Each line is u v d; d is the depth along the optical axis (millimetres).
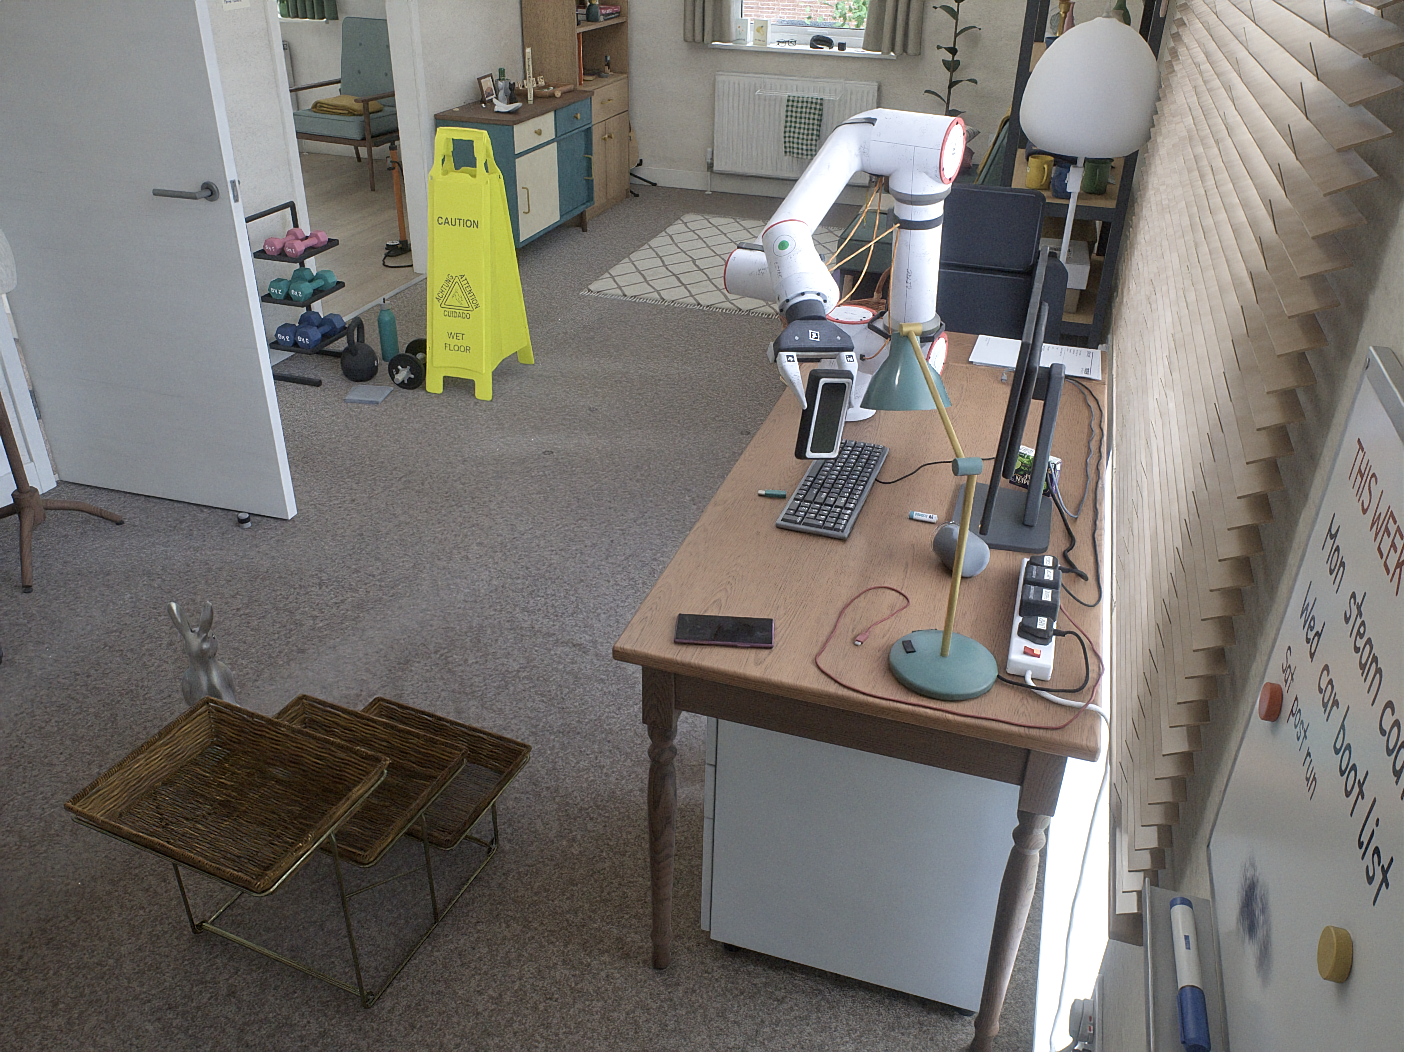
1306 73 1035
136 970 2022
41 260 3234
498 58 5914
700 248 6158
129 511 3486
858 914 1910
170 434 3412
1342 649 681
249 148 4235
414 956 2062
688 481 3742
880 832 1809
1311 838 676
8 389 3409
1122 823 1206
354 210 6739
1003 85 6548
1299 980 652
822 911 1933
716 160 7148
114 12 2802
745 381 4515
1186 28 2337
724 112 6987
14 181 3129
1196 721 1013
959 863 1788
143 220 3072
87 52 2876
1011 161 3536
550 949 2083
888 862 1834
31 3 2854
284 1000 1975
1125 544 1584
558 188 5948
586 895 2196
